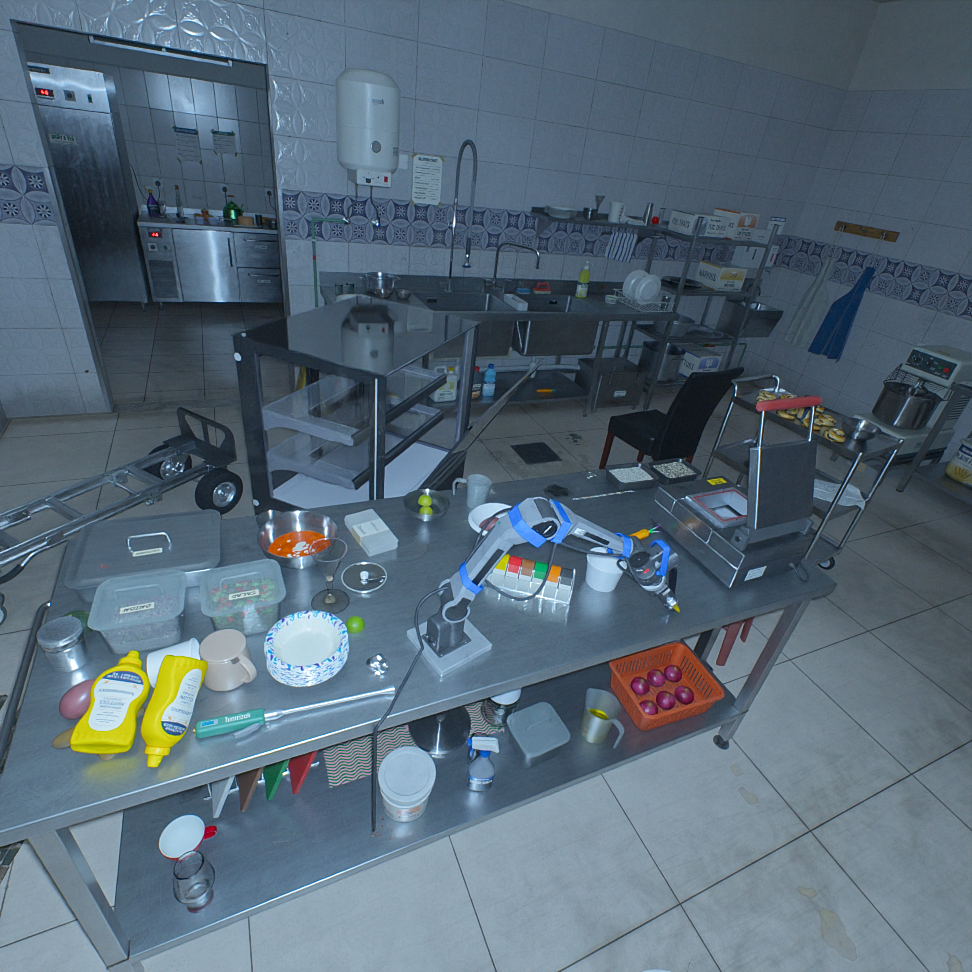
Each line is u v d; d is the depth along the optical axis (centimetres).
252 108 576.9
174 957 146.0
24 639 222.8
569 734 191.6
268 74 327.2
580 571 163.5
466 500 188.2
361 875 167.2
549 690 206.2
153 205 563.4
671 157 458.2
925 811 207.2
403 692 120.9
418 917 160.0
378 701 118.2
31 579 249.9
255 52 318.8
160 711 100.1
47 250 327.0
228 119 573.6
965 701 256.1
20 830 90.8
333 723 112.6
